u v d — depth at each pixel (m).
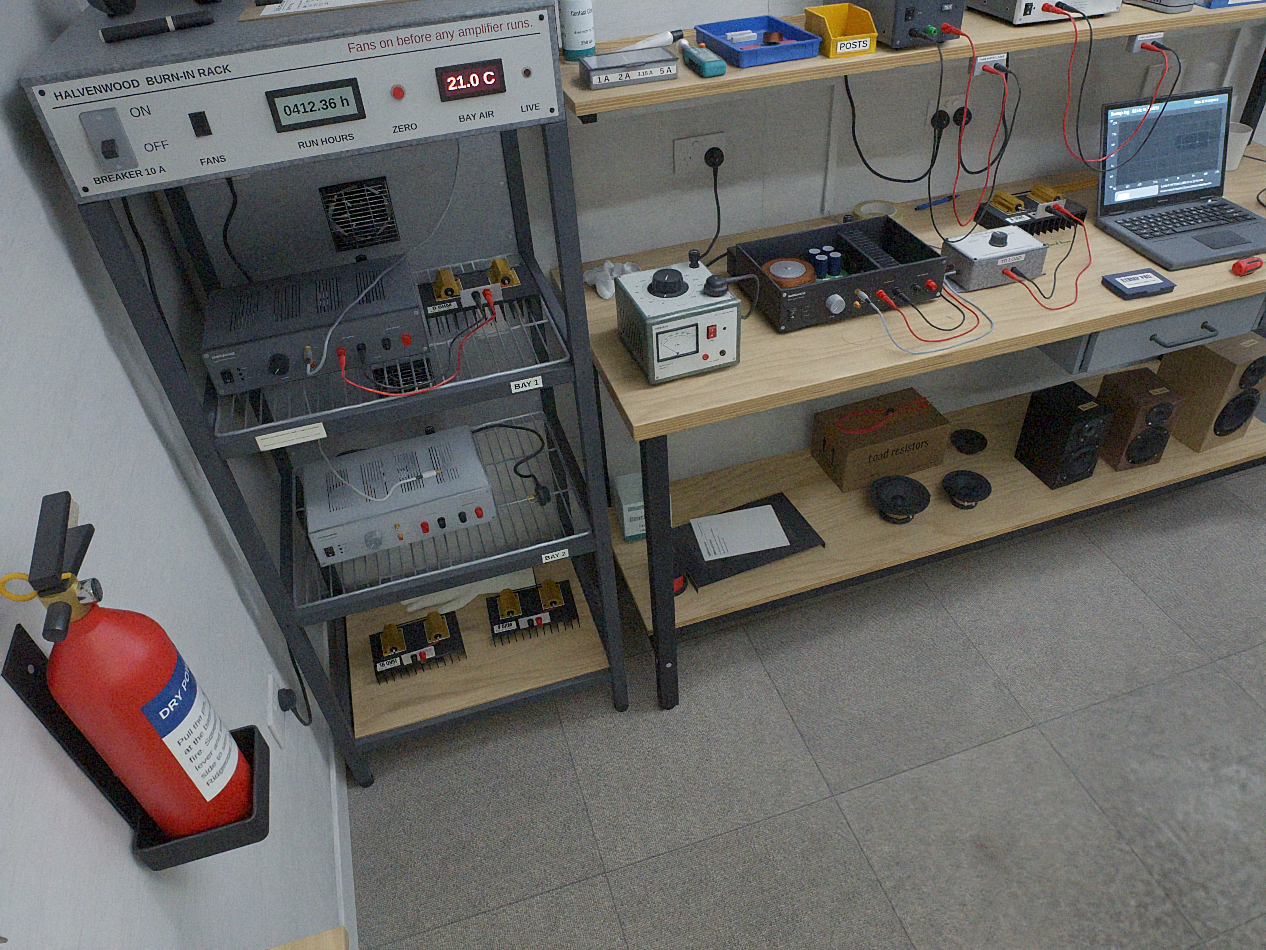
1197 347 2.191
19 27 1.085
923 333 1.583
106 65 0.962
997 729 1.917
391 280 1.461
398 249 1.664
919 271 1.605
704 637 2.166
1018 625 2.135
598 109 1.373
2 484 0.795
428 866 1.751
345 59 1.035
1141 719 1.911
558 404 2.103
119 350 1.190
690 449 2.320
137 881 0.862
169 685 0.785
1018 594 2.211
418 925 1.661
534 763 1.921
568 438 2.175
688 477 2.330
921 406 2.266
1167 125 1.826
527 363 1.906
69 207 1.124
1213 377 2.172
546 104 1.140
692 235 1.936
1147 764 1.827
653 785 1.864
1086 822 1.739
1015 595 2.209
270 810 1.357
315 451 1.877
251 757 0.983
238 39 1.009
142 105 0.998
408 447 1.749
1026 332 1.567
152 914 0.875
